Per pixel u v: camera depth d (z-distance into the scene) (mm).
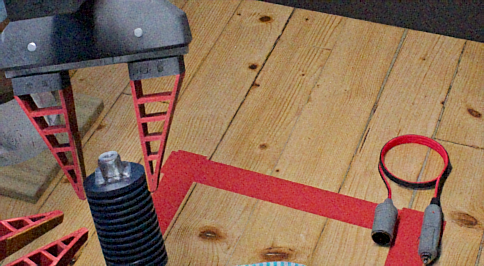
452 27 1232
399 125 1125
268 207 1042
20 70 632
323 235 1006
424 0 1222
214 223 1030
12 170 1090
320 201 1042
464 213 1015
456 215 1014
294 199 1047
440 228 987
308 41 1258
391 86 1178
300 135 1124
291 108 1161
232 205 1048
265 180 1072
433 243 965
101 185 624
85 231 600
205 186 1072
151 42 604
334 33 1267
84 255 1009
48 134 641
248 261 987
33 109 641
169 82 1214
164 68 613
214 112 1165
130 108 1182
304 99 1171
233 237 1013
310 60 1228
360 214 1024
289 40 1262
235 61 1237
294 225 1019
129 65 616
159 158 628
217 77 1215
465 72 1188
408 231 1002
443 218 1012
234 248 1001
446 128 1115
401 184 1043
